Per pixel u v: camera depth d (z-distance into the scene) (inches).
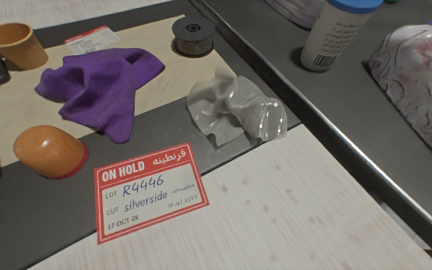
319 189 11.56
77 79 13.13
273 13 21.53
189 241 9.93
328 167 12.30
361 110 14.81
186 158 12.24
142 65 16.11
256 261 9.59
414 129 14.07
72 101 12.53
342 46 14.62
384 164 12.56
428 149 13.26
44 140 9.66
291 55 17.89
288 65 17.16
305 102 15.22
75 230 10.01
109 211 10.49
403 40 14.24
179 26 16.63
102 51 16.92
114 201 10.76
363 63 17.66
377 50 16.05
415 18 21.72
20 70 15.57
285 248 9.92
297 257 9.74
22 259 9.36
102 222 10.20
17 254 9.45
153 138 12.92
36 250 9.54
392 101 15.27
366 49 18.73
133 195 10.96
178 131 13.26
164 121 13.64
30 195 10.81
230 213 10.69
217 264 9.47
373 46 19.00
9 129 12.83
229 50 17.92
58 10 20.17
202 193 11.16
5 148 12.14
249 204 10.97
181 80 15.68
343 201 11.25
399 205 12.04
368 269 9.63
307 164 12.36
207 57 17.24
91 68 12.43
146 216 10.43
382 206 44.08
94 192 11.00
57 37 17.95
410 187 11.85
